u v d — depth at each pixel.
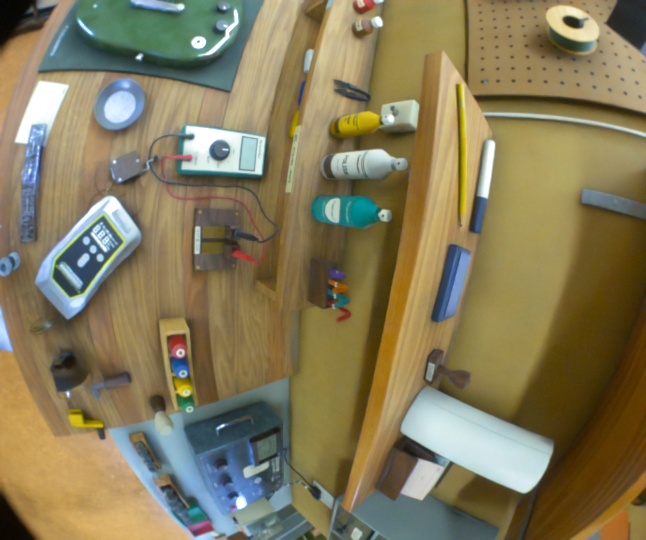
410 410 0.290
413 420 0.281
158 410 0.339
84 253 0.216
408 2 0.349
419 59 0.365
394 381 0.229
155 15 0.156
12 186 0.097
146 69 0.219
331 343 0.573
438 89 0.167
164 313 0.375
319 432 0.647
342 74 0.388
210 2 0.207
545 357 0.279
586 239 0.238
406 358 0.235
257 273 0.519
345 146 0.449
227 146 0.354
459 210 0.242
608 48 0.131
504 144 0.299
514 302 0.312
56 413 0.178
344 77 0.393
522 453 0.197
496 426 0.238
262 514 0.614
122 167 0.249
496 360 0.330
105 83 0.178
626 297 0.200
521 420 0.296
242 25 0.300
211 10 0.218
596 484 0.109
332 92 0.387
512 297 0.313
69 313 0.203
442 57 0.159
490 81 0.274
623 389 0.161
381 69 0.423
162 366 0.381
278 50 0.386
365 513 0.350
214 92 0.334
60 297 0.186
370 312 0.489
